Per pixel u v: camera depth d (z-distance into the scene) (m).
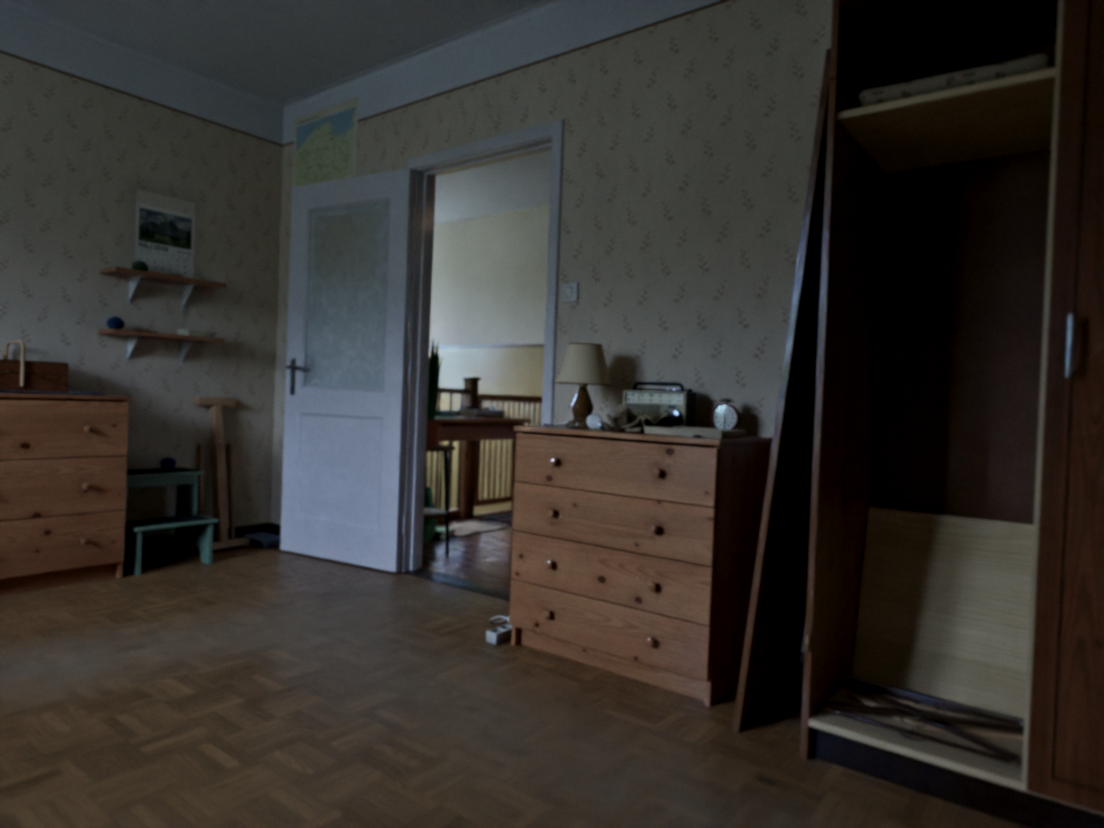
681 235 2.698
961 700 1.971
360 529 3.701
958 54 1.826
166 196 3.817
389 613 2.942
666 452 2.224
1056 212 1.518
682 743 1.910
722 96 2.605
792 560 2.149
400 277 3.580
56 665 2.273
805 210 1.891
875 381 2.239
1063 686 1.501
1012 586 1.962
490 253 6.710
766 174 2.501
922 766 1.707
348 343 3.775
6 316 3.284
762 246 2.507
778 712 2.128
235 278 4.134
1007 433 2.035
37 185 3.359
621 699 2.178
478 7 3.144
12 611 2.784
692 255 2.670
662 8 2.760
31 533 3.021
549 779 1.704
